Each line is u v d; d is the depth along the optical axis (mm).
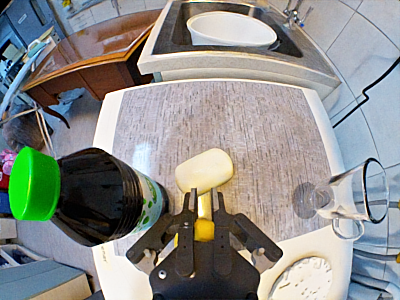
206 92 275
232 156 247
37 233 745
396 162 171
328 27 234
